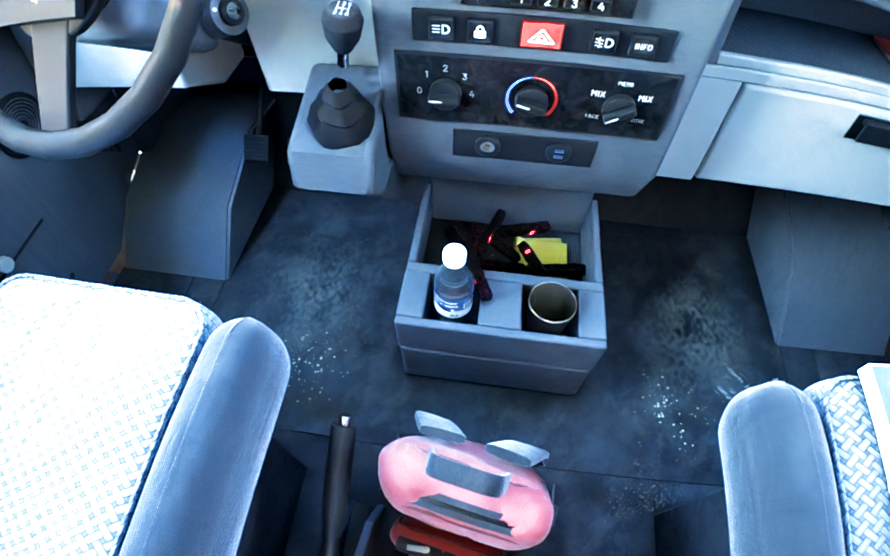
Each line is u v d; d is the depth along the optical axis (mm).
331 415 890
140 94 413
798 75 576
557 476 823
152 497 381
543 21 509
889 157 644
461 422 881
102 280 1027
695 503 643
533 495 505
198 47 603
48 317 505
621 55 526
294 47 690
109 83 790
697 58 516
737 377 922
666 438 857
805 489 377
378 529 741
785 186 734
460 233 872
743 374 925
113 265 1555
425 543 635
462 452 554
